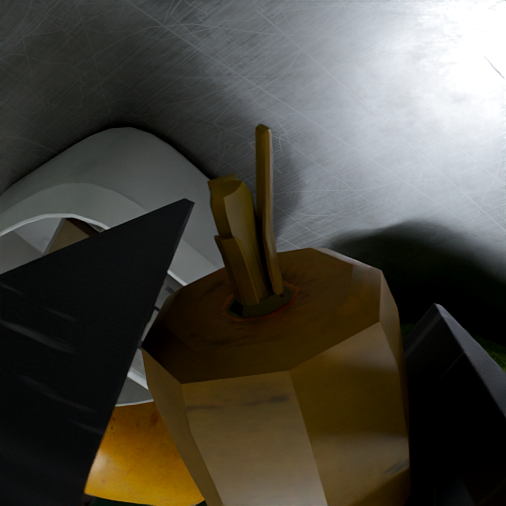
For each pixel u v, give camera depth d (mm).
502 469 80
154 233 84
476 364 93
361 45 182
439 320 103
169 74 206
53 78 218
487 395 87
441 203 219
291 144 216
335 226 240
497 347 244
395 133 202
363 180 220
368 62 186
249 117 211
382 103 195
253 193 237
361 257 249
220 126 217
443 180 212
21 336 57
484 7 164
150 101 216
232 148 223
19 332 57
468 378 92
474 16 167
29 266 66
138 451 318
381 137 205
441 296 255
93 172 205
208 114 214
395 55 182
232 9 183
